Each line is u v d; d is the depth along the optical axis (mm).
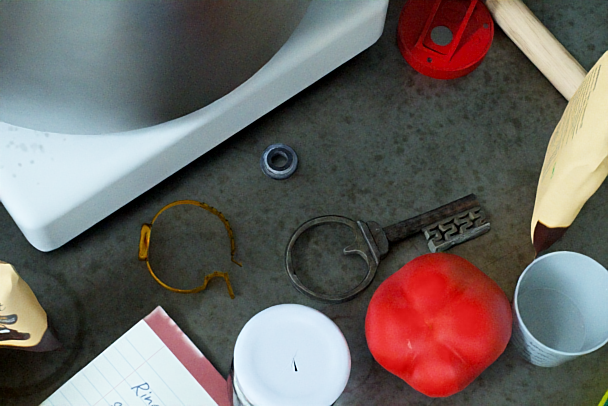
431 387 660
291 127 768
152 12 550
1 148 679
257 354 653
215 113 699
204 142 723
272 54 680
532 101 780
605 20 802
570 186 636
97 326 722
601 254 748
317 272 737
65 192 673
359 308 731
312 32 711
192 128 696
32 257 734
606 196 760
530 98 781
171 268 735
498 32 796
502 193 759
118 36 561
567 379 721
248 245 742
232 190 753
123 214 745
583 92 632
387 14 797
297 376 651
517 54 791
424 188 758
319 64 736
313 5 716
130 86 613
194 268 735
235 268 736
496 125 774
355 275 738
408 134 770
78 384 702
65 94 613
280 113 771
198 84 641
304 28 710
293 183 756
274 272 736
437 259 674
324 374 654
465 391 716
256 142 764
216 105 696
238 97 702
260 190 754
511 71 787
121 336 720
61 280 730
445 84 782
